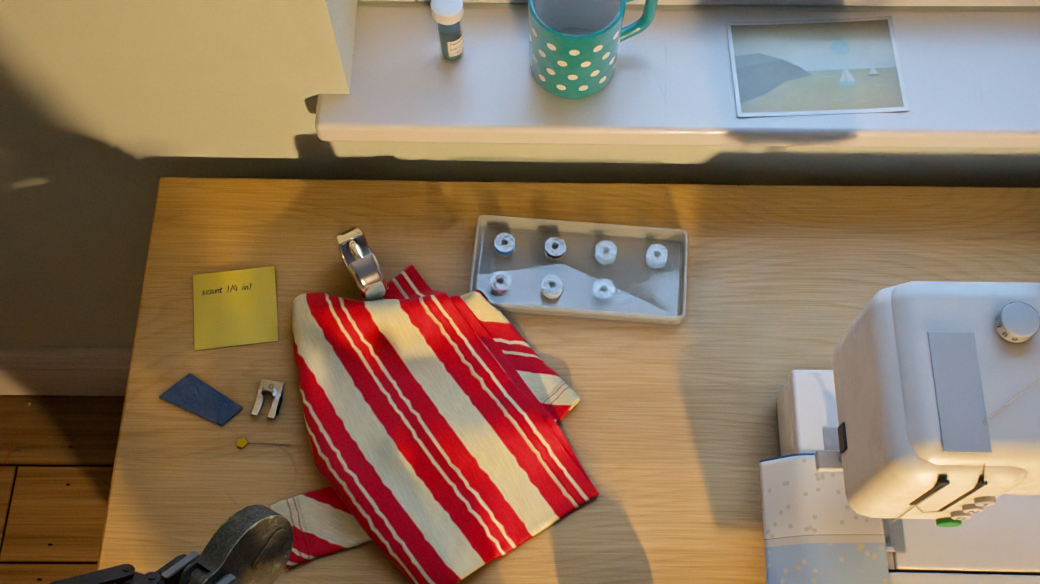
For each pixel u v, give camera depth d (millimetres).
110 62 978
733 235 1086
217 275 1066
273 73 989
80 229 1284
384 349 1026
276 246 1080
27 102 1040
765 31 1043
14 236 1304
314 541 968
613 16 985
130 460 1000
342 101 1014
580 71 971
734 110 1011
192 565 836
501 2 1052
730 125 1005
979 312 735
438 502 969
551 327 1049
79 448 1763
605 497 988
